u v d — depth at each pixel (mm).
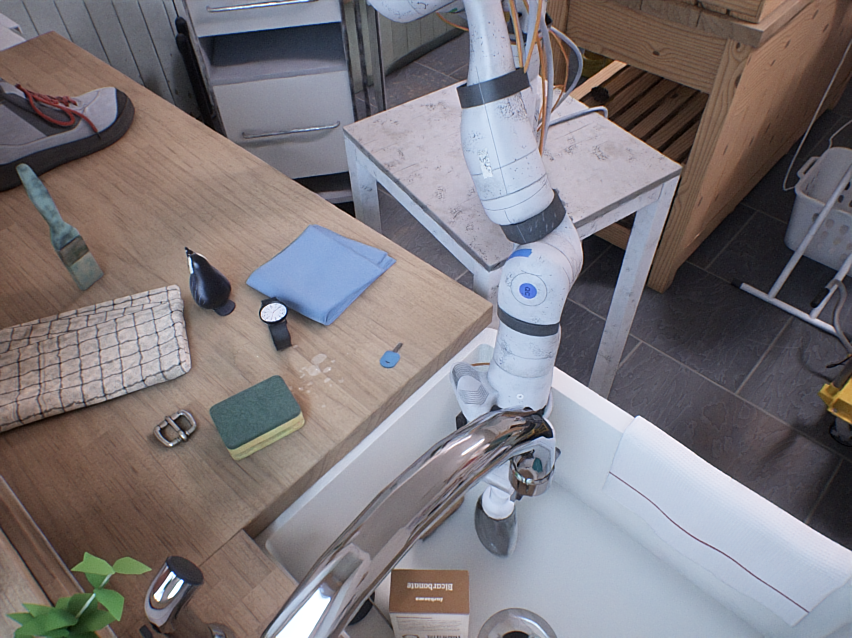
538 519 984
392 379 840
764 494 1670
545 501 1002
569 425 901
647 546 943
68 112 1138
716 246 2263
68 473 768
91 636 346
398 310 917
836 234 2077
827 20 1912
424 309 916
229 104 1994
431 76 3070
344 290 927
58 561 697
